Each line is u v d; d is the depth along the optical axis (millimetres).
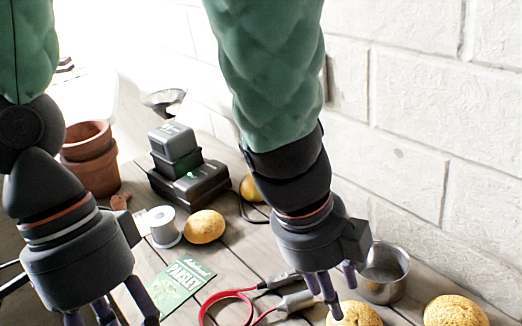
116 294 693
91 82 1353
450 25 461
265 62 262
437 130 533
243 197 838
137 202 901
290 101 301
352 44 586
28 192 325
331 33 609
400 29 514
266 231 766
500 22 418
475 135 494
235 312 629
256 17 228
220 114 1018
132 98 1558
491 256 550
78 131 928
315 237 428
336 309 503
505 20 414
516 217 496
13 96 318
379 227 711
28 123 322
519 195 481
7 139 316
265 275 680
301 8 237
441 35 474
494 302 579
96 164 867
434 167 562
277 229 453
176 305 654
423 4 476
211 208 846
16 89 320
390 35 529
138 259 755
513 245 516
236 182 909
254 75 275
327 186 423
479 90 466
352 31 576
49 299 350
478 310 541
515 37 413
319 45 280
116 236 371
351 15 565
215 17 244
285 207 417
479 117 480
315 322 595
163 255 754
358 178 700
